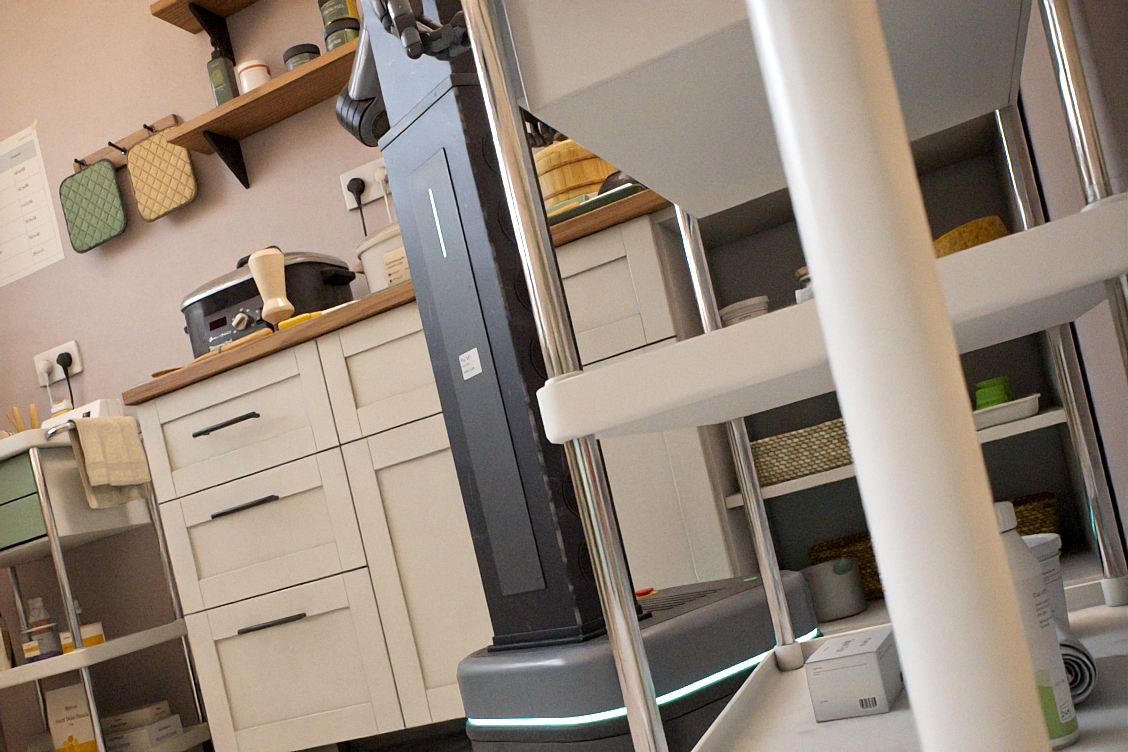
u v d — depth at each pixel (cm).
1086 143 63.8
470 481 165.2
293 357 226.2
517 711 155.1
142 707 284.8
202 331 250.8
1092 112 63.5
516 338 151.3
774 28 30.3
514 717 155.9
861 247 29.6
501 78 77.1
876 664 98.1
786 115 30.6
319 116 271.4
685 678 145.4
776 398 103.6
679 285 202.6
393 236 233.5
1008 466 218.2
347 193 269.1
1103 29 96.0
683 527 199.0
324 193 272.6
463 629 217.3
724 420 124.4
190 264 289.3
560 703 146.8
